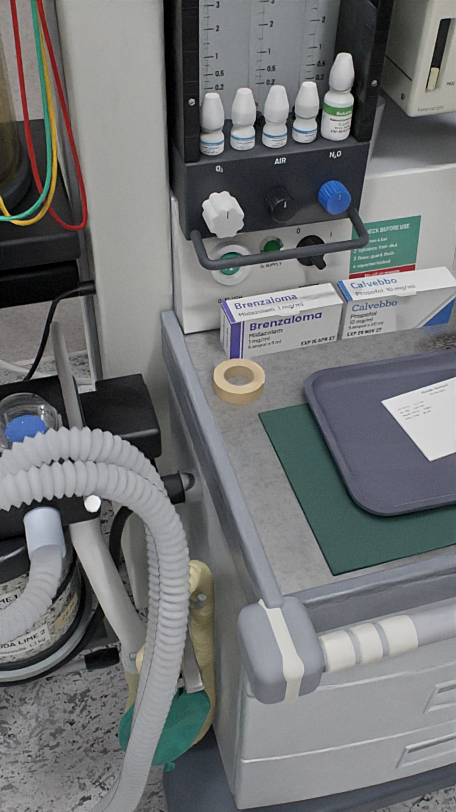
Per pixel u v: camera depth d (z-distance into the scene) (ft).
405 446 2.105
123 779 2.232
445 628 1.776
